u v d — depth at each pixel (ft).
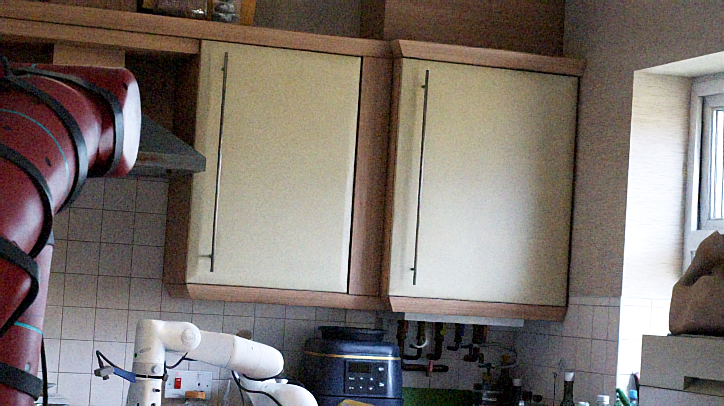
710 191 16.316
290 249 16.632
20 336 4.808
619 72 16.674
